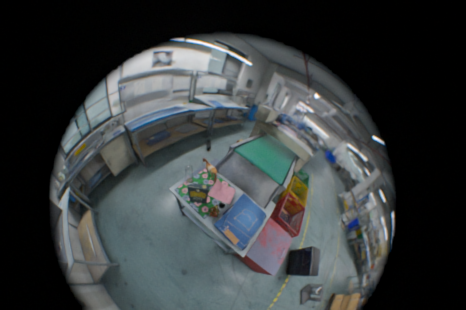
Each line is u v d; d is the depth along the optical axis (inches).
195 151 77.23
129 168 58.32
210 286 39.79
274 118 44.91
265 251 36.31
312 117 335.42
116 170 47.33
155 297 30.73
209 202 32.60
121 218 42.95
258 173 37.30
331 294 39.20
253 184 36.82
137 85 21.37
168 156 69.82
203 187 25.66
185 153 74.22
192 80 47.50
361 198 76.08
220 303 36.24
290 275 47.55
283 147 53.81
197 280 40.05
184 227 50.24
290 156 50.08
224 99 81.06
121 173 54.96
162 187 57.37
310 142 95.10
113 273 28.04
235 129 113.25
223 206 32.64
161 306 29.14
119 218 42.53
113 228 38.91
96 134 23.61
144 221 46.37
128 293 26.34
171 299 32.56
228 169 38.40
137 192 52.20
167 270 39.03
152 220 47.77
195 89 57.84
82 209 32.49
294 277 47.11
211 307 34.50
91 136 20.45
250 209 31.68
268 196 35.75
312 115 321.78
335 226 78.36
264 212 32.19
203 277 41.28
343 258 60.66
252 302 38.16
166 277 37.32
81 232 22.02
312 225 68.81
